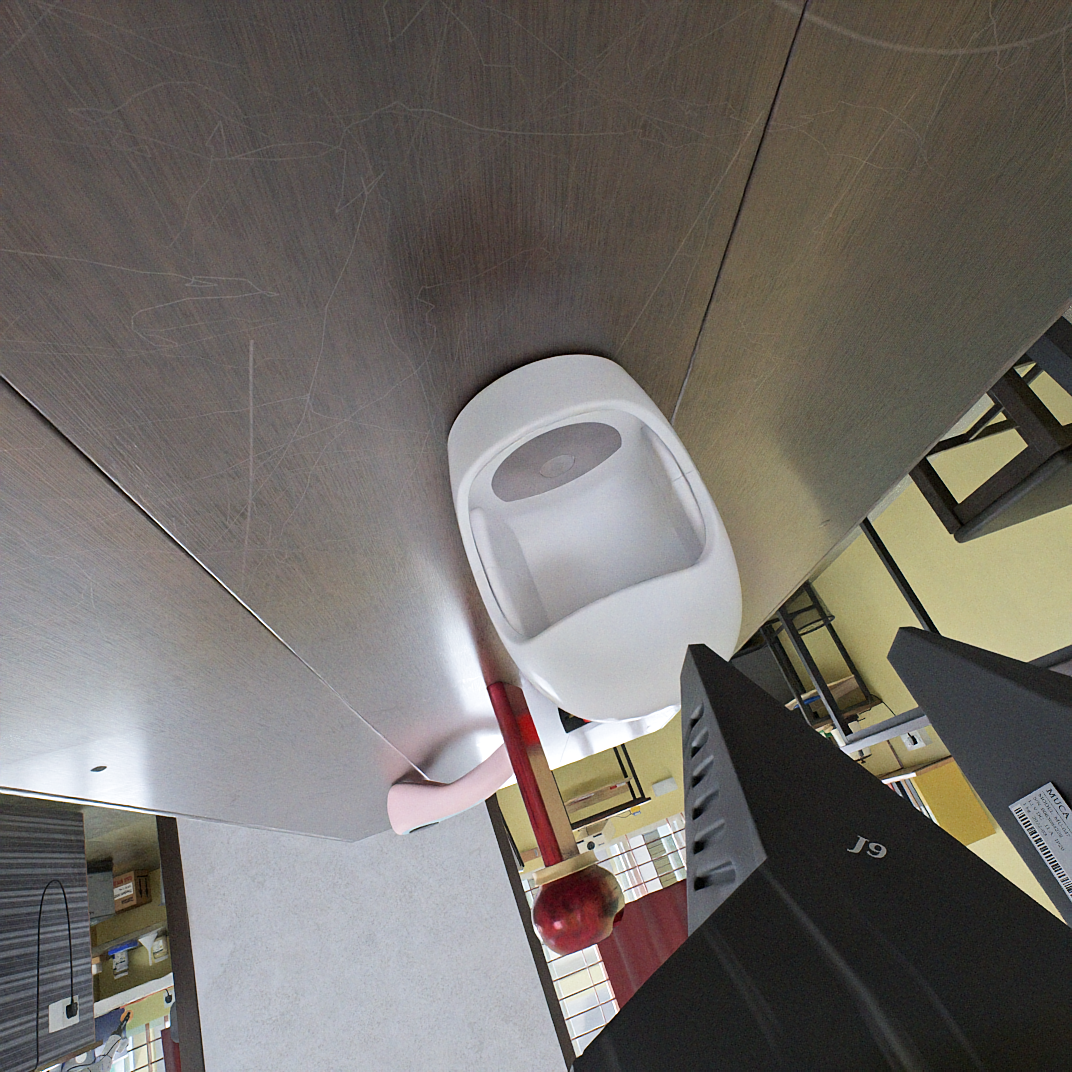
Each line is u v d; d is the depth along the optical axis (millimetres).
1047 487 1816
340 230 132
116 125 104
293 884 2991
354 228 133
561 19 112
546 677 167
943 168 175
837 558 3800
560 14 111
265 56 102
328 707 395
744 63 130
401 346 165
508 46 113
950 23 138
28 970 2517
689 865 79
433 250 144
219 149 111
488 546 193
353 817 800
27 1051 2410
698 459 276
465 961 2865
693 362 214
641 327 190
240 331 145
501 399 181
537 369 183
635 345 196
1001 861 3247
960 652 97
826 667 4273
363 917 2936
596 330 185
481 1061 2718
